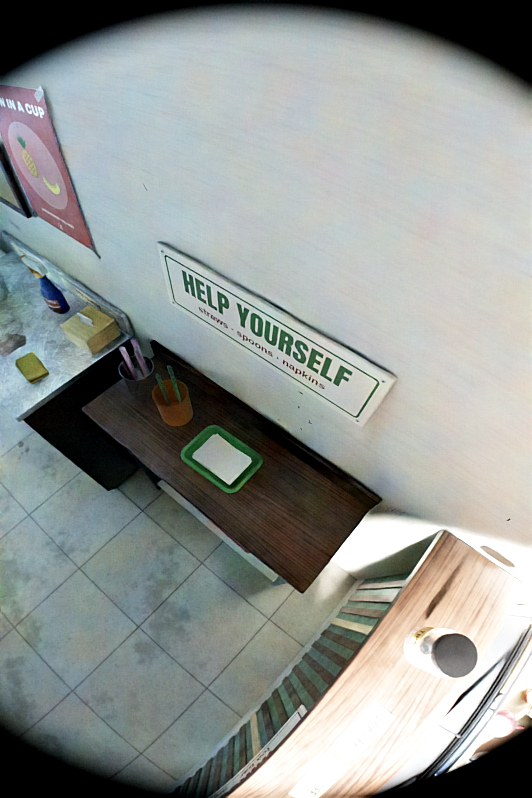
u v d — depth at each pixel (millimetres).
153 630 1584
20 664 1464
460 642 588
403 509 890
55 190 839
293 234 503
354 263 474
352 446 828
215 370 1016
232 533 925
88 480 1927
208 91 410
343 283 510
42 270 1093
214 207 560
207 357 988
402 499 856
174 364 1135
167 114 475
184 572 1720
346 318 555
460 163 310
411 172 345
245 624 1616
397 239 410
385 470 810
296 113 370
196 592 1677
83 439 1387
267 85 363
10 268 1382
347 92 322
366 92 312
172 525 1830
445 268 398
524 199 297
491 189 310
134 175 622
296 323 622
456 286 405
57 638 1537
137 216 712
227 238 595
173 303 856
